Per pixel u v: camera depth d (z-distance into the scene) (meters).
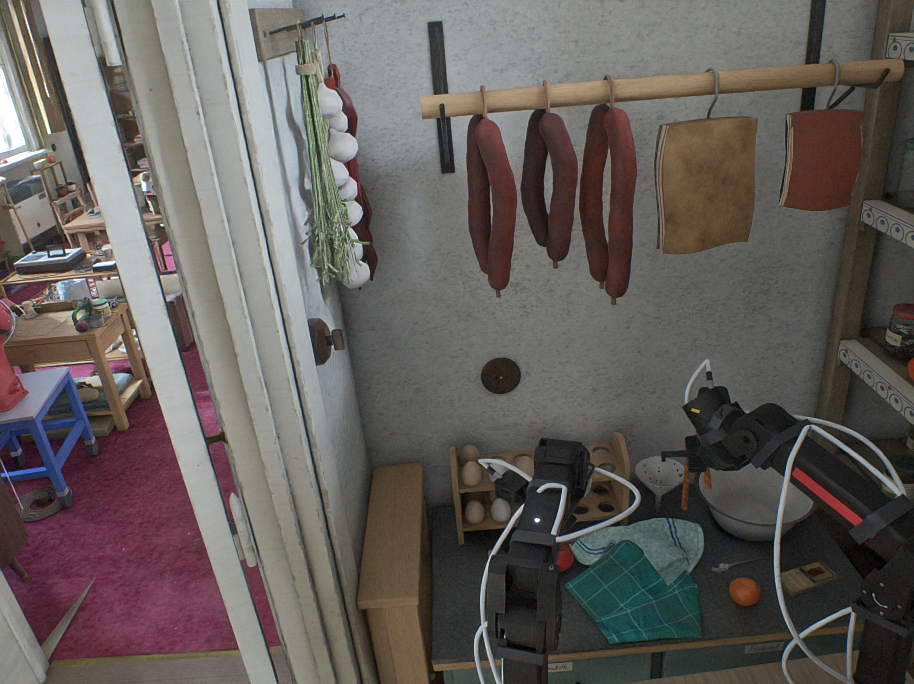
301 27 0.970
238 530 1.005
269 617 2.315
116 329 3.513
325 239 0.991
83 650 2.242
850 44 1.159
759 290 1.354
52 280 3.576
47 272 3.693
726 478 1.493
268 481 0.961
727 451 1.018
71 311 3.546
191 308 0.881
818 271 1.340
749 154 1.027
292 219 0.994
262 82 0.889
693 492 1.526
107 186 0.776
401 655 1.212
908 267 1.341
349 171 1.144
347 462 1.258
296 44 0.877
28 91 6.777
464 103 0.982
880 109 1.159
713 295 1.356
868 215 1.213
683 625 1.193
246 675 2.107
